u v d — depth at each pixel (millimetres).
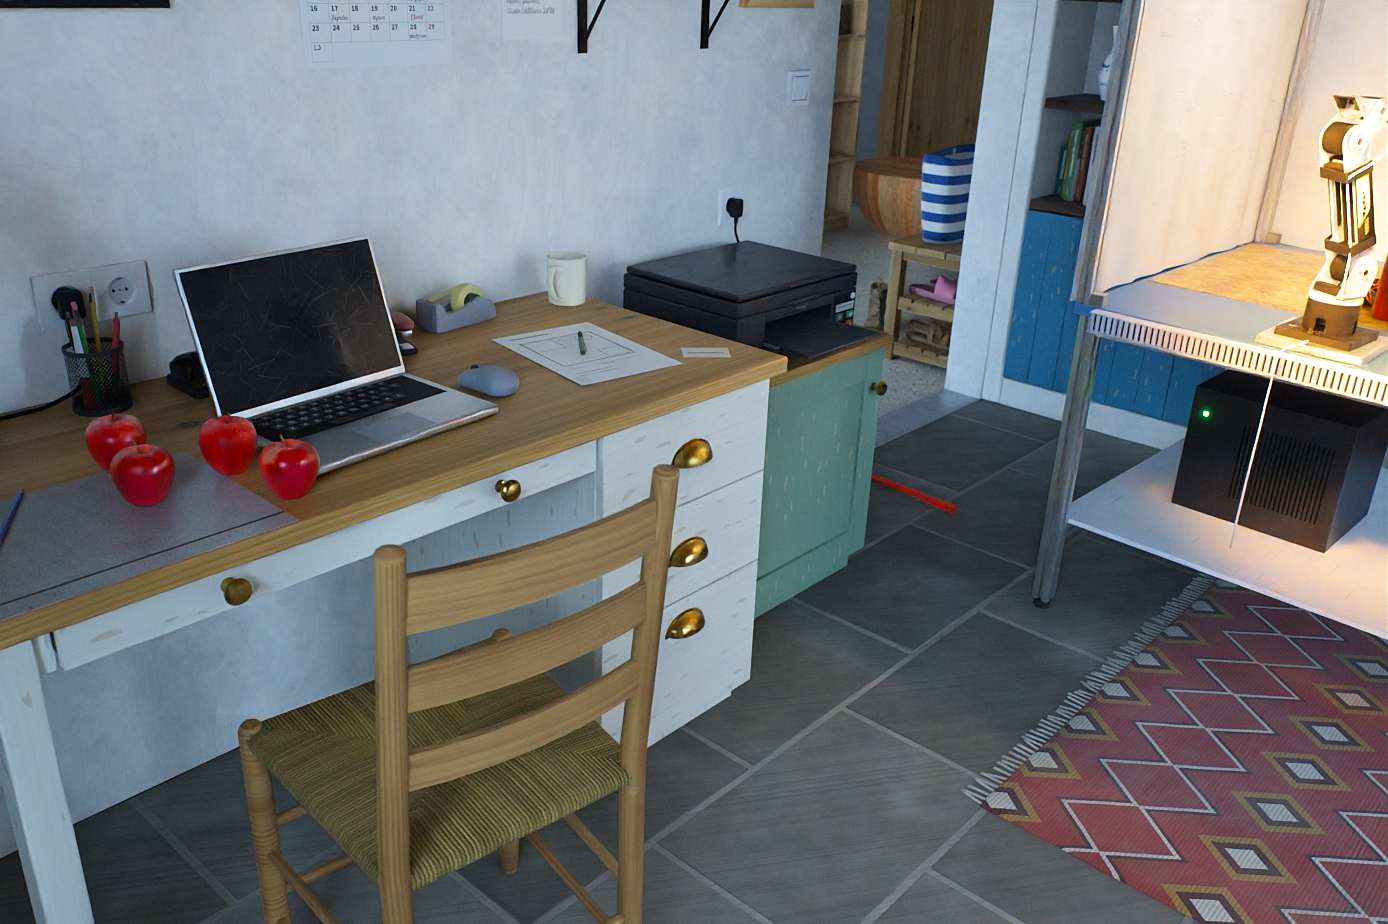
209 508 1433
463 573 1127
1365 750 2298
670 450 1939
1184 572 2979
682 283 2409
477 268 2283
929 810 2096
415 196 2128
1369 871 1983
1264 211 3125
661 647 2084
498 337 2121
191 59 1760
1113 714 2379
